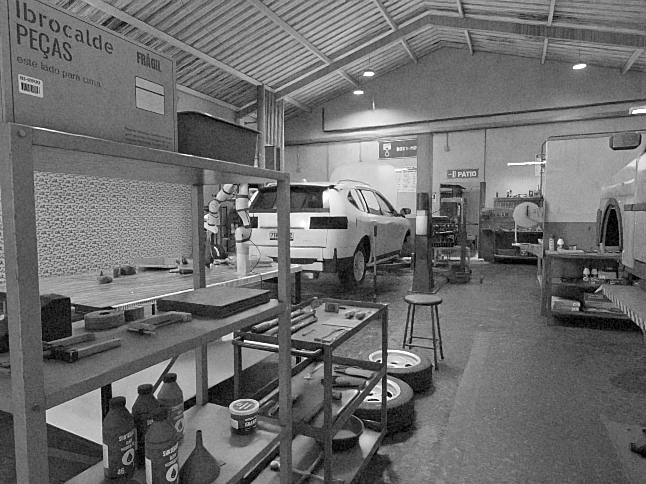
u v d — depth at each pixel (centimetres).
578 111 1077.9
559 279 522.5
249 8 821.2
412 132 1261.1
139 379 280.7
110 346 95.7
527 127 1131.0
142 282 267.6
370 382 206.6
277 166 844.9
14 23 71.4
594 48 962.5
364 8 920.8
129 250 352.5
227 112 1208.6
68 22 79.9
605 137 505.0
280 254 146.0
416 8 976.8
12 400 69.7
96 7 691.9
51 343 94.2
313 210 571.3
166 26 804.0
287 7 845.6
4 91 70.3
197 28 834.8
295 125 1438.2
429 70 1232.8
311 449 218.2
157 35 802.8
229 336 379.5
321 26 944.9
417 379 309.2
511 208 1159.5
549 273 493.7
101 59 86.3
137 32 798.6
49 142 71.1
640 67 996.6
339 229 563.1
